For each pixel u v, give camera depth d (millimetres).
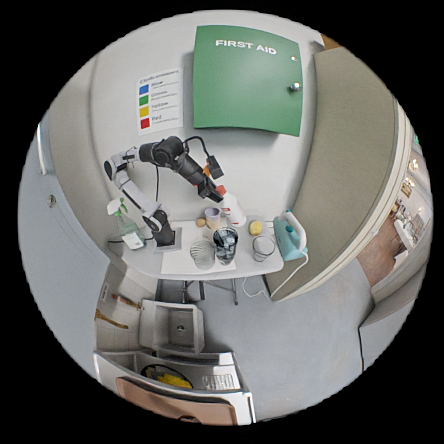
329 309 743
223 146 459
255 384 270
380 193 147
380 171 128
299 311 837
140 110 283
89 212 348
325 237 441
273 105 242
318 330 600
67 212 110
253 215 674
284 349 548
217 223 556
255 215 672
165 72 187
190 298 1009
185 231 572
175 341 622
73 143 150
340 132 247
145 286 790
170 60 144
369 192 194
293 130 295
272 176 570
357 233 259
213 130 409
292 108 241
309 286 724
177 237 529
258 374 370
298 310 848
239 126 292
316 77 171
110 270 452
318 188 472
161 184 539
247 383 293
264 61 127
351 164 251
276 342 628
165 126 364
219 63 141
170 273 401
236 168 532
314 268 499
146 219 380
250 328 780
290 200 681
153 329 514
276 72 154
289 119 270
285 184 605
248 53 108
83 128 172
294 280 674
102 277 206
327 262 411
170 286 1089
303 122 375
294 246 433
